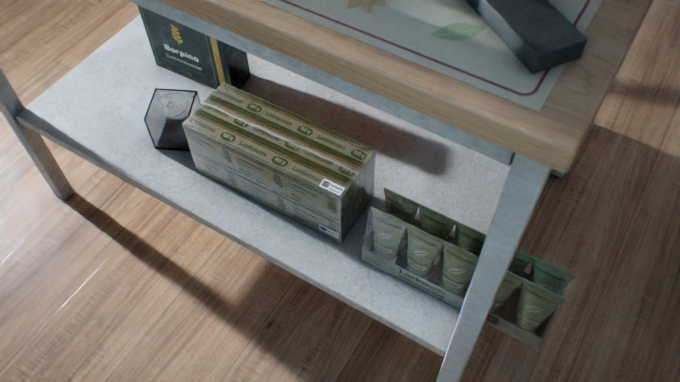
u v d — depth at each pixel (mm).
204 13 599
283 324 1230
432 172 1099
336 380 1164
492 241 638
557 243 1338
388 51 540
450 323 932
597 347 1201
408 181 1087
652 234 1351
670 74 1641
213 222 1038
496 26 547
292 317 1238
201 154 1042
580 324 1229
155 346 1203
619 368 1177
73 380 1165
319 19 565
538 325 878
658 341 1208
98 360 1187
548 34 522
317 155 959
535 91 512
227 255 1321
